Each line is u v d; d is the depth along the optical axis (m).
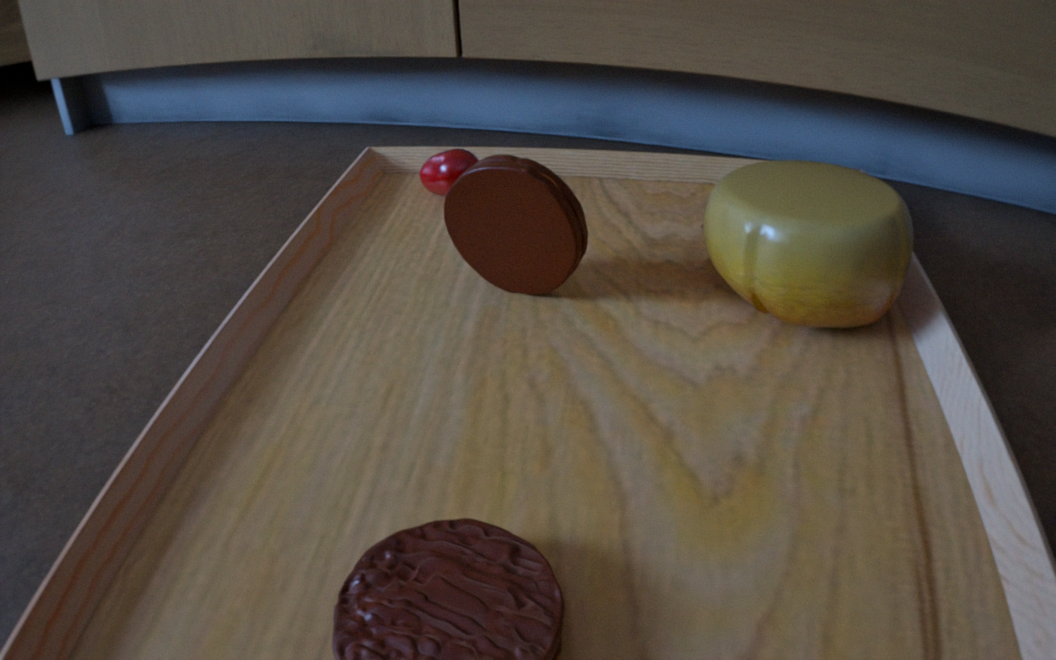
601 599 0.215
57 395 0.325
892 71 0.393
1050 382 0.294
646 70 0.500
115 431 0.303
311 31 0.512
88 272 0.427
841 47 0.397
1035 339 0.322
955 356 0.280
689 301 0.343
